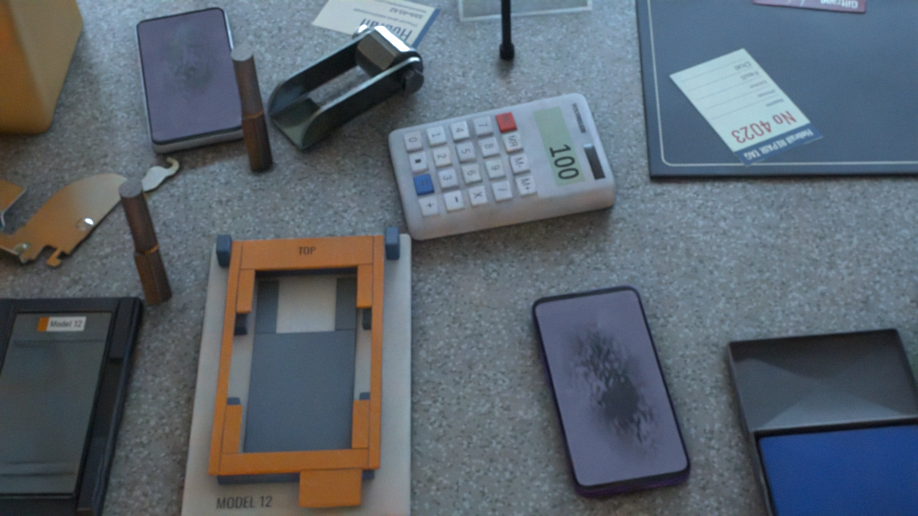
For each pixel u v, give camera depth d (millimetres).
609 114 1100
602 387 930
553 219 1035
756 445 904
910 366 931
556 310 970
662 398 923
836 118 1083
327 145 1092
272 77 1142
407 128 1081
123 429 936
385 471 896
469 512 887
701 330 967
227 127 1093
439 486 899
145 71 1139
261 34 1175
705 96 1103
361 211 1048
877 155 1057
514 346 965
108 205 1058
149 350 976
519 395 940
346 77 1138
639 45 1144
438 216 1024
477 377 950
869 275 991
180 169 1082
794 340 952
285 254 993
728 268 1000
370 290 970
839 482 873
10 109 1094
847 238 1013
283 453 891
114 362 955
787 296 982
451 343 969
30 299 992
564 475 900
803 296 982
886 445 888
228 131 1091
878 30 1143
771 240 1014
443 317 983
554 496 891
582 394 927
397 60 1100
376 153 1084
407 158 1062
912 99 1092
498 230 1031
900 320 966
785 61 1125
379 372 927
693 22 1158
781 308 976
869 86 1103
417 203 1033
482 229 1032
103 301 989
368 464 884
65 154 1097
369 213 1046
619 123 1094
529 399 938
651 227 1027
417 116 1107
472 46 1155
